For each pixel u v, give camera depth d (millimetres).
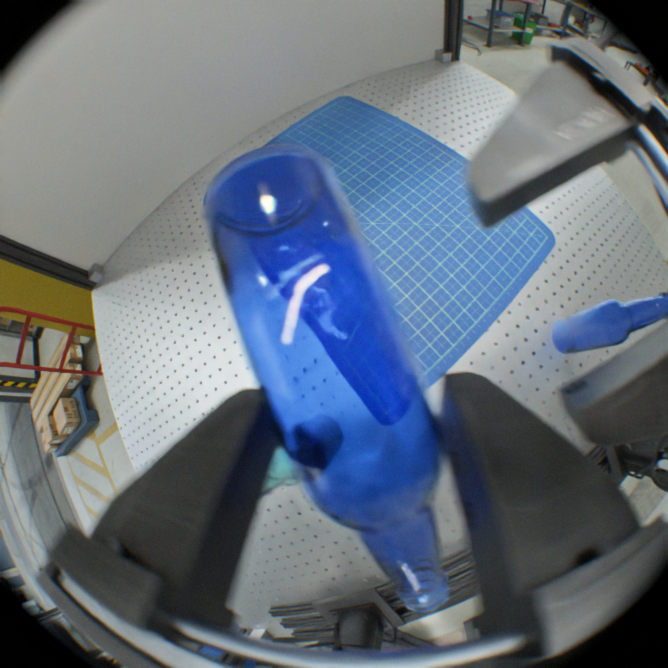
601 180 324
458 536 297
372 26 347
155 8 139
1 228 242
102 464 1522
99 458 1542
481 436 55
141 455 442
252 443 74
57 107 179
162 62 254
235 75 367
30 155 203
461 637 730
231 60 328
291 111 523
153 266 517
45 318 782
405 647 689
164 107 347
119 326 515
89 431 1612
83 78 173
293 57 381
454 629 771
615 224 307
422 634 811
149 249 533
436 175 407
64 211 368
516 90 1321
